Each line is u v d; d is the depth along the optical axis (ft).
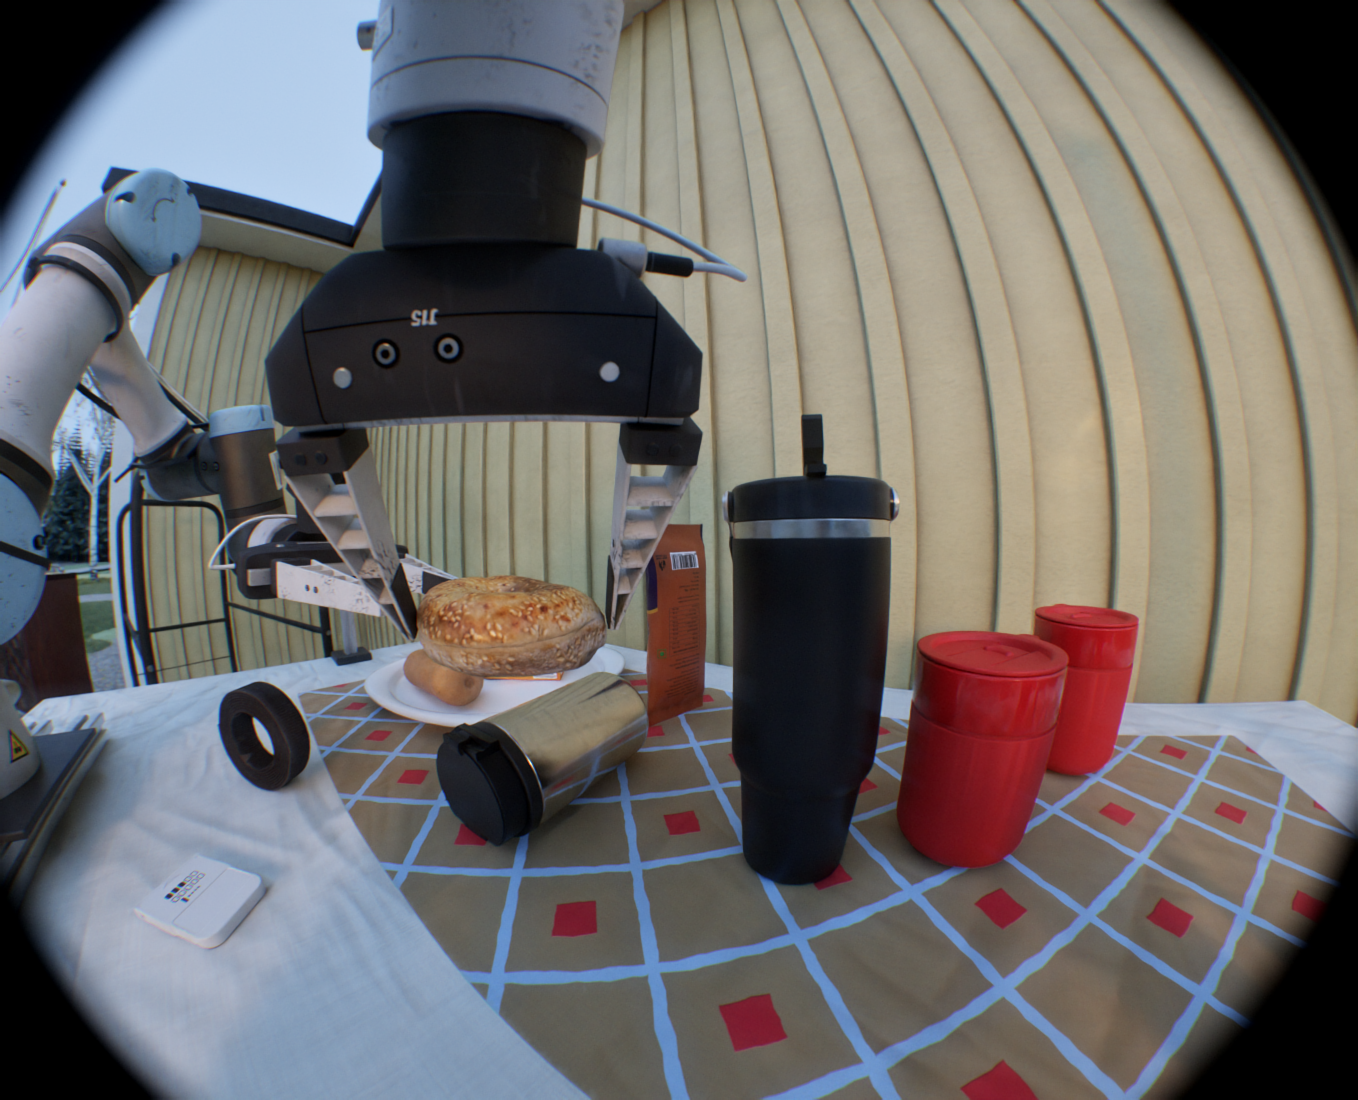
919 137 1.237
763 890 0.547
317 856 0.502
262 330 4.975
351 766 0.834
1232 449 0.663
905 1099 0.168
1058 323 1.098
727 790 0.865
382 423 0.347
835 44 1.360
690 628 1.252
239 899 0.320
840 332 1.693
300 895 0.401
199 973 0.180
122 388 0.489
